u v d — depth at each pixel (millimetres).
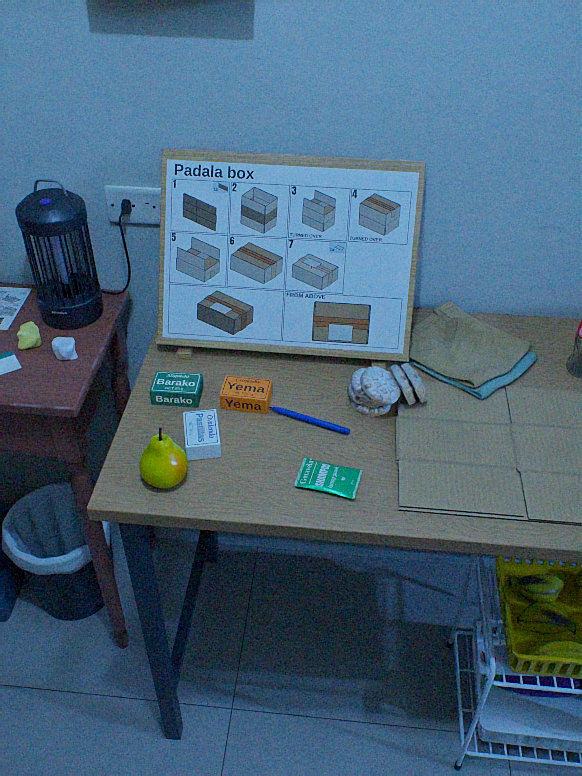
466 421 1200
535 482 1104
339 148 1263
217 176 1261
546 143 1222
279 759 1590
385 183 1241
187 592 1704
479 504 1072
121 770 1571
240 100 1226
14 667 1740
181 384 1226
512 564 1516
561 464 1131
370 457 1149
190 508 1071
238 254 1284
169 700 1499
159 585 1908
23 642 1787
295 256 1276
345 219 1258
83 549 1655
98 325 1394
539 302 1422
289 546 1985
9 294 1466
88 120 1274
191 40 1172
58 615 1815
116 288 1499
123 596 1883
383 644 1791
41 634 1803
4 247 1462
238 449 1159
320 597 1886
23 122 1289
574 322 1414
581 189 1267
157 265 1454
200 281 1298
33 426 1294
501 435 1176
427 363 1289
